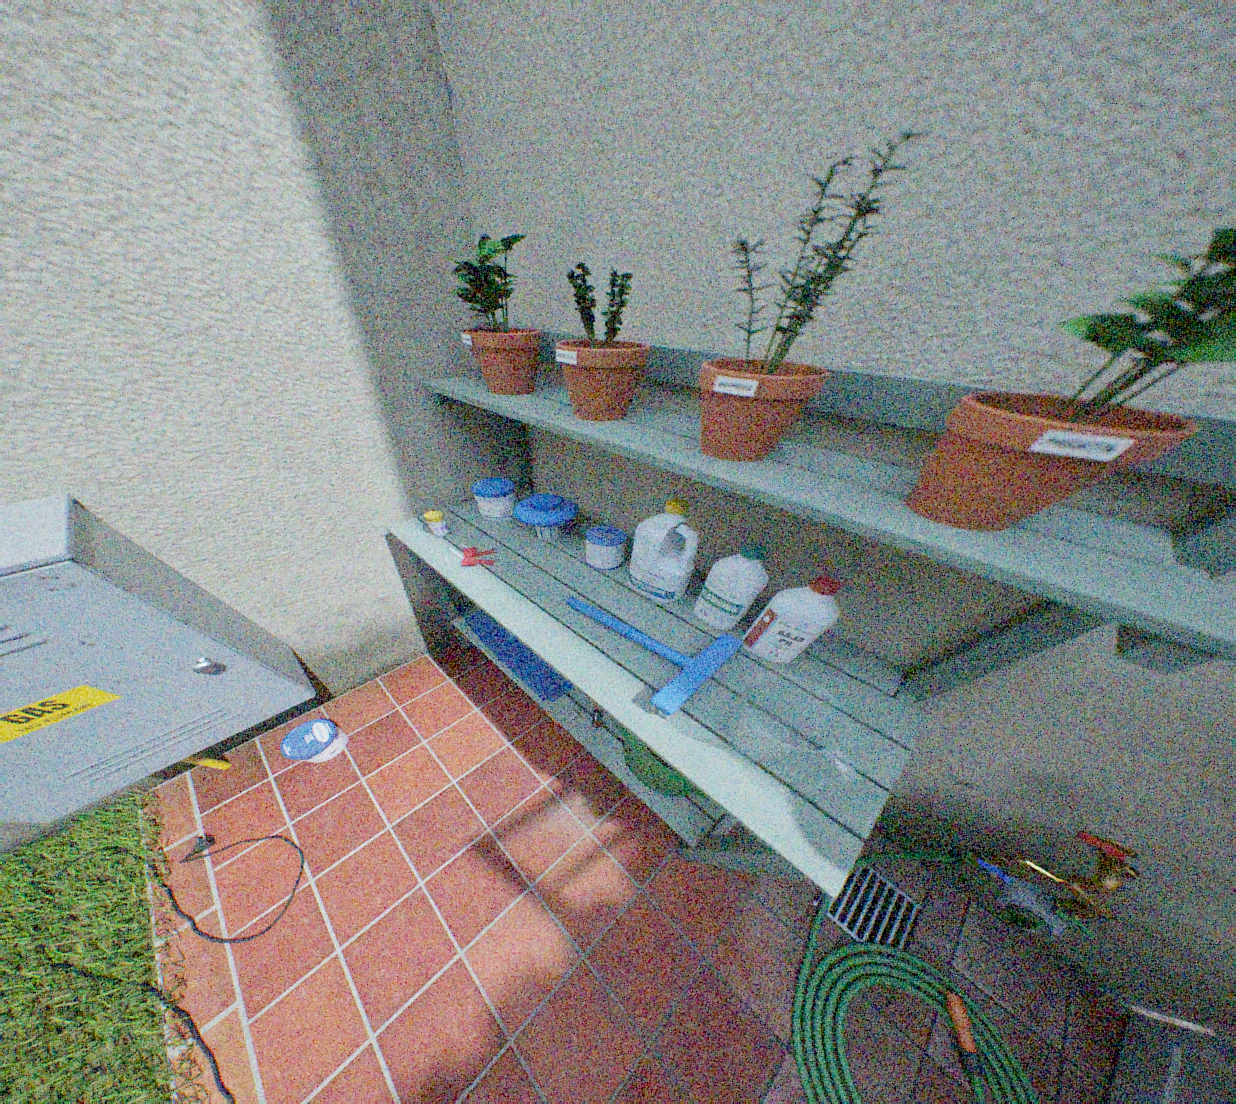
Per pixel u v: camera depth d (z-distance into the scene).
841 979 0.832
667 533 0.652
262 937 0.874
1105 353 0.336
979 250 0.349
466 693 1.403
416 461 0.974
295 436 0.772
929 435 0.455
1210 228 0.274
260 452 0.753
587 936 0.887
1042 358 0.362
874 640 0.685
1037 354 0.362
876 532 0.361
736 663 0.663
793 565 0.706
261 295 0.616
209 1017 0.778
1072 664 0.498
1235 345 0.213
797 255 0.437
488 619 1.372
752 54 0.369
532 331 0.716
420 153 0.625
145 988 0.804
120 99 0.445
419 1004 0.798
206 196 0.524
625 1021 0.786
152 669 0.658
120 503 0.672
